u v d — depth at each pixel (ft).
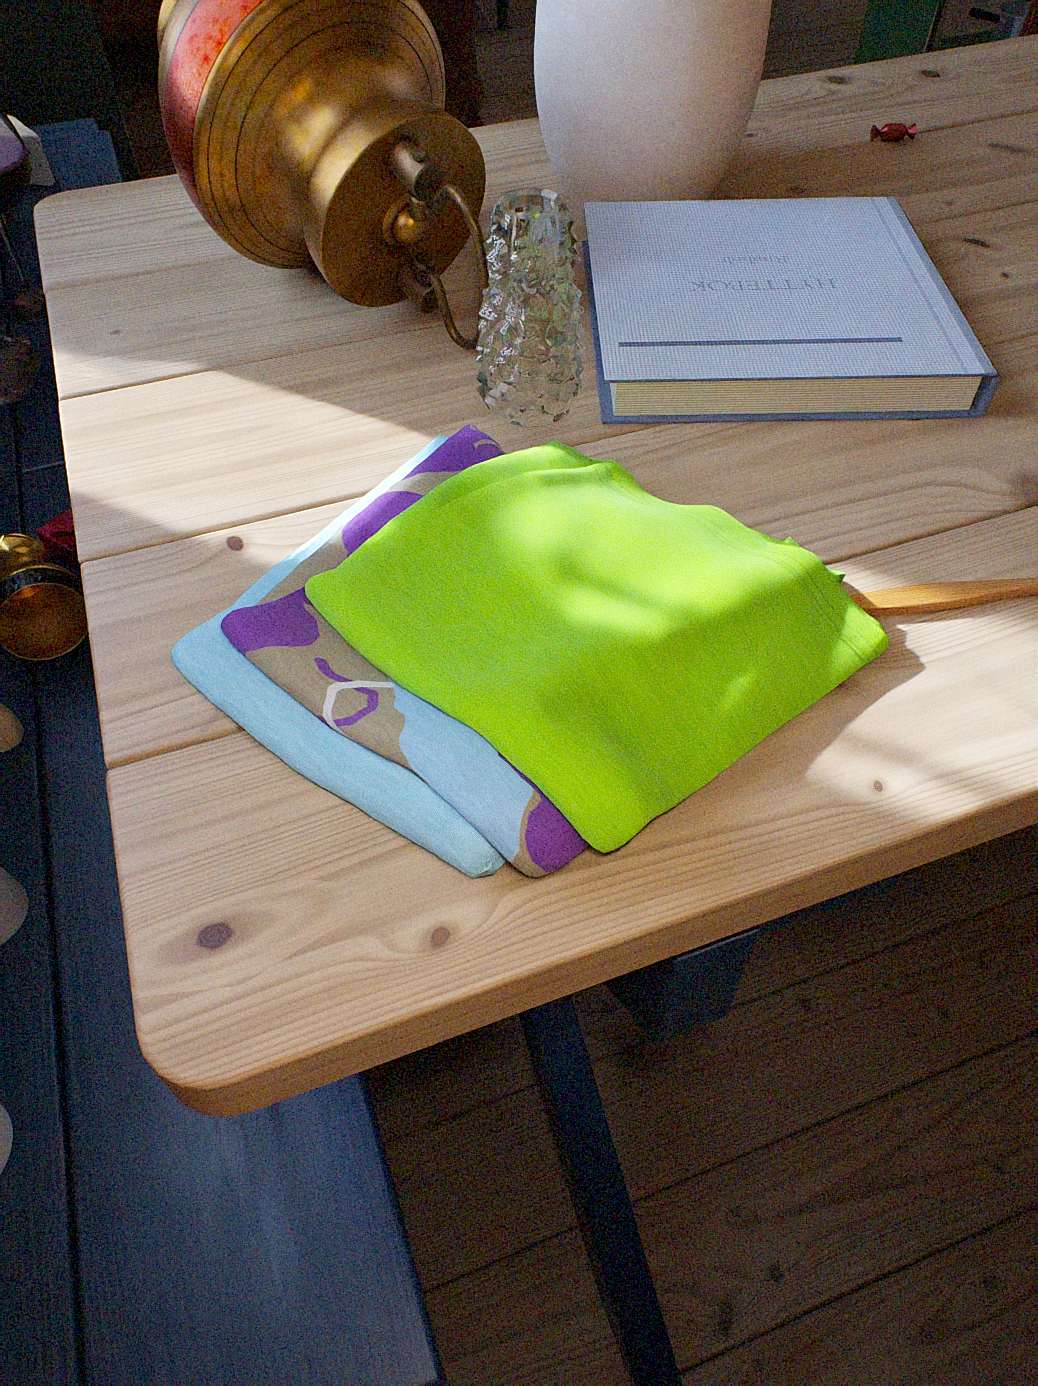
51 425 3.491
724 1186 3.214
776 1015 3.578
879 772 1.290
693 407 1.785
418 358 1.948
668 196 2.244
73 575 2.685
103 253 2.244
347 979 1.114
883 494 1.658
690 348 1.784
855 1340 2.943
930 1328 2.961
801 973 3.680
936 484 1.673
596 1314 2.991
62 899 2.279
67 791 2.474
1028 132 2.609
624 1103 3.385
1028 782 1.277
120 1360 1.706
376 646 1.256
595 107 2.092
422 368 1.925
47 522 3.149
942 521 1.611
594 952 1.142
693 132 2.114
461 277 2.156
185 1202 1.863
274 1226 1.835
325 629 1.330
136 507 1.660
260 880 1.198
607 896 1.178
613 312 1.869
